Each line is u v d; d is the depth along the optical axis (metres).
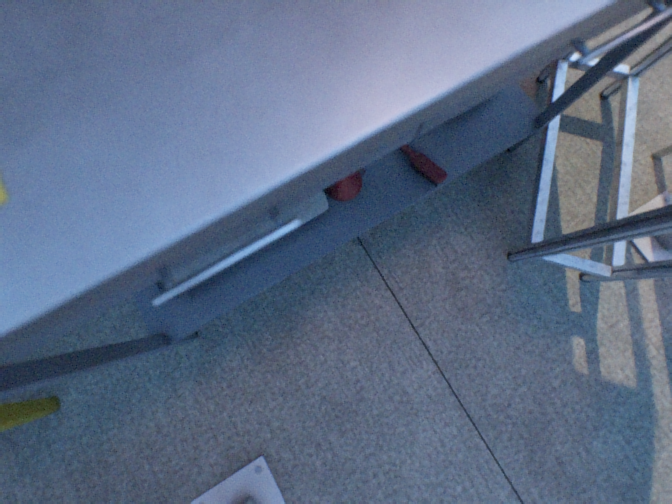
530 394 1.022
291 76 0.243
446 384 1.027
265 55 0.248
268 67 0.245
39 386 0.508
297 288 1.093
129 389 1.018
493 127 1.014
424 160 0.941
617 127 1.122
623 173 1.047
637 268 0.895
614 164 1.088
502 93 1.042
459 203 1.165
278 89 0.241
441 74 0.245
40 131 0.232
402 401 1.015
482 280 1.103
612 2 0.264
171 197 0.221
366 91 0.241
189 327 0.871
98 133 0.232
